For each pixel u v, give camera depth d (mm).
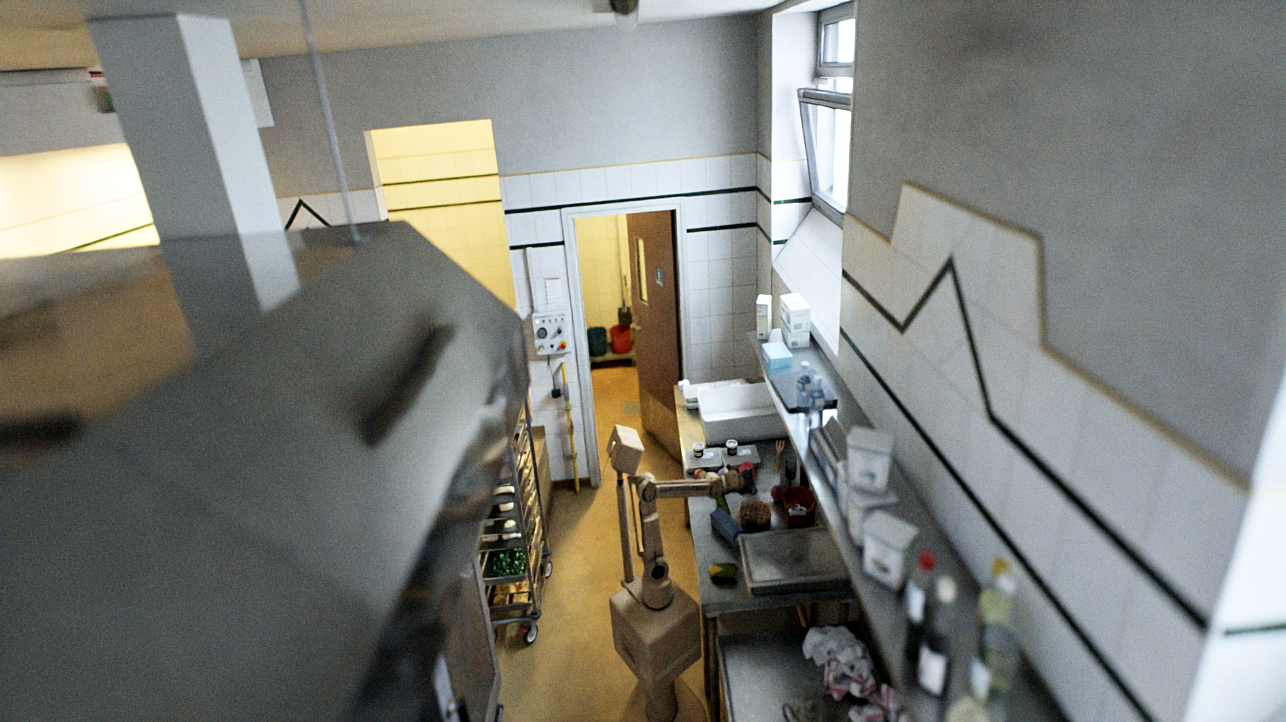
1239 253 917
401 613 1006
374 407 1265
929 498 2015
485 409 1582
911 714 1457
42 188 4514
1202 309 984
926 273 1930
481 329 1835
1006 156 1482
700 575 2855
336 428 1150
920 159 1936
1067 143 1269
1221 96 929
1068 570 1343
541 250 4740
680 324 5079
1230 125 918
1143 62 1067
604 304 7779
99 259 1805
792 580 2684
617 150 4531
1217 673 1025
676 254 4883
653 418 5963
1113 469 1190
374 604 955
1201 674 1023
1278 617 990
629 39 4290
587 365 5131
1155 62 1042
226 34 2106
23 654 631
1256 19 870
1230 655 1013
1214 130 944
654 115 4463
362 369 1320
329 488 1045
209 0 1710
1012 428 1519
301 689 797
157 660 708
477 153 6438
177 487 860
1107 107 1155
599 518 5064
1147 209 1079
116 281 1551
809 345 3312
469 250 6769
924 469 2039
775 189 4127
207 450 933
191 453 911
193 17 1952
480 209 6629
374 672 902
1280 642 1009
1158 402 1082
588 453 5333
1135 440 1131
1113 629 1218
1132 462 1141
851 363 2715
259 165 2242
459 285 1932
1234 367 937
